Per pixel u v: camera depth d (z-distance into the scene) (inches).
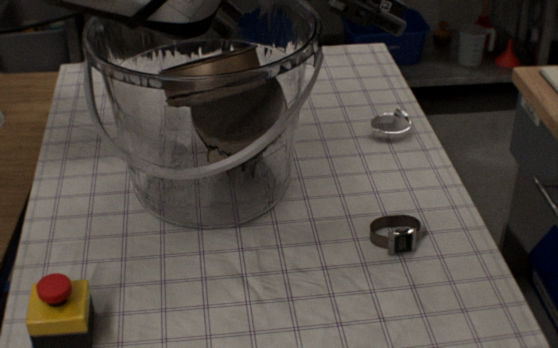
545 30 116.55
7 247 49.52
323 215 43.68
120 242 41.80
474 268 39.81
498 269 39.70
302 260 40.52
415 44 120.85
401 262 40.30
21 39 111.33
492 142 117.46
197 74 36.50
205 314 37.27
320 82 56.81
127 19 36.99
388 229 42.59
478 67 122.75
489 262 40.18
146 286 38.91
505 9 138.85
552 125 49.68
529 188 60.58
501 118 123.44
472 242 41.56
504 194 106.28
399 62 122.61
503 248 63.83
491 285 38.71
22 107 64.78
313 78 38.48
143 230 42.66
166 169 38.19
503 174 110.32
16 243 51.56
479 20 128.68
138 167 38.56
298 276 39.50
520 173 59.64
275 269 39.96
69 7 34.84
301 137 50.54
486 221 101.33
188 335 36.11
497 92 130.68
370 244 41.54
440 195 45.15
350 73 57.98
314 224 43.02
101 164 48.11
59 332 34.31
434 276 39.36
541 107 51.19
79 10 35.25
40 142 60.08
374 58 60.08
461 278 39.19
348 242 41.70
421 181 46.34
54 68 114.93
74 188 46.00
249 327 36.54
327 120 52.30
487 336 35.79
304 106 53.89
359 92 55.52
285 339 35.88
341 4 38.63
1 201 53.63
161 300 38.07
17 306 37.62
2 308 74.27
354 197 45.07
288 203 44.64
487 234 42.10
